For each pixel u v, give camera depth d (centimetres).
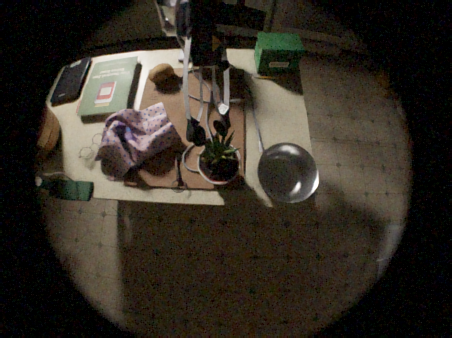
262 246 112.4
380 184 122.8
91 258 109.4
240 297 103.9
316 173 41.5
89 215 117.6
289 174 48.6
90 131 53.0
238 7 15.5
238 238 113.9
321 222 116.1
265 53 50.3
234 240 113.6
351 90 146.6
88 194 46.3
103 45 161.2
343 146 131.3
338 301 101.0
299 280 106.1
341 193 121.3
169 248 112.2
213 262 109.9
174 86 56.5
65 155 50.8
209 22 20.4
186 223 116.6
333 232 114.1
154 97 55.4
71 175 49.0
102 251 110.9
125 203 120.1
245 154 50.5
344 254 109.8
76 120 54.3
